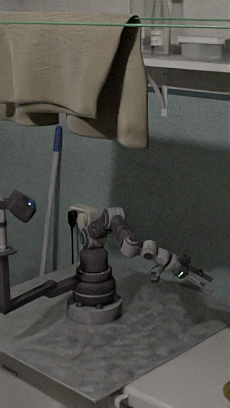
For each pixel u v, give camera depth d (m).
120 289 2.333
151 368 1.832
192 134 2.266
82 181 2.667
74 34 1.402
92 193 2.644
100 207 2.631
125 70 1.366
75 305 2.106
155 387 1.756
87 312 2.069
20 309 2.185
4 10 2.760
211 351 1.934
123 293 2.301
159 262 1.796
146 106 1.354
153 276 1.862
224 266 2.293
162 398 1.706
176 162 2.336
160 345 1.953
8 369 2.110
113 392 1.769
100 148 2.563
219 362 1.875
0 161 2.987
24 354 1.906
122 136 1.407
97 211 2.644
